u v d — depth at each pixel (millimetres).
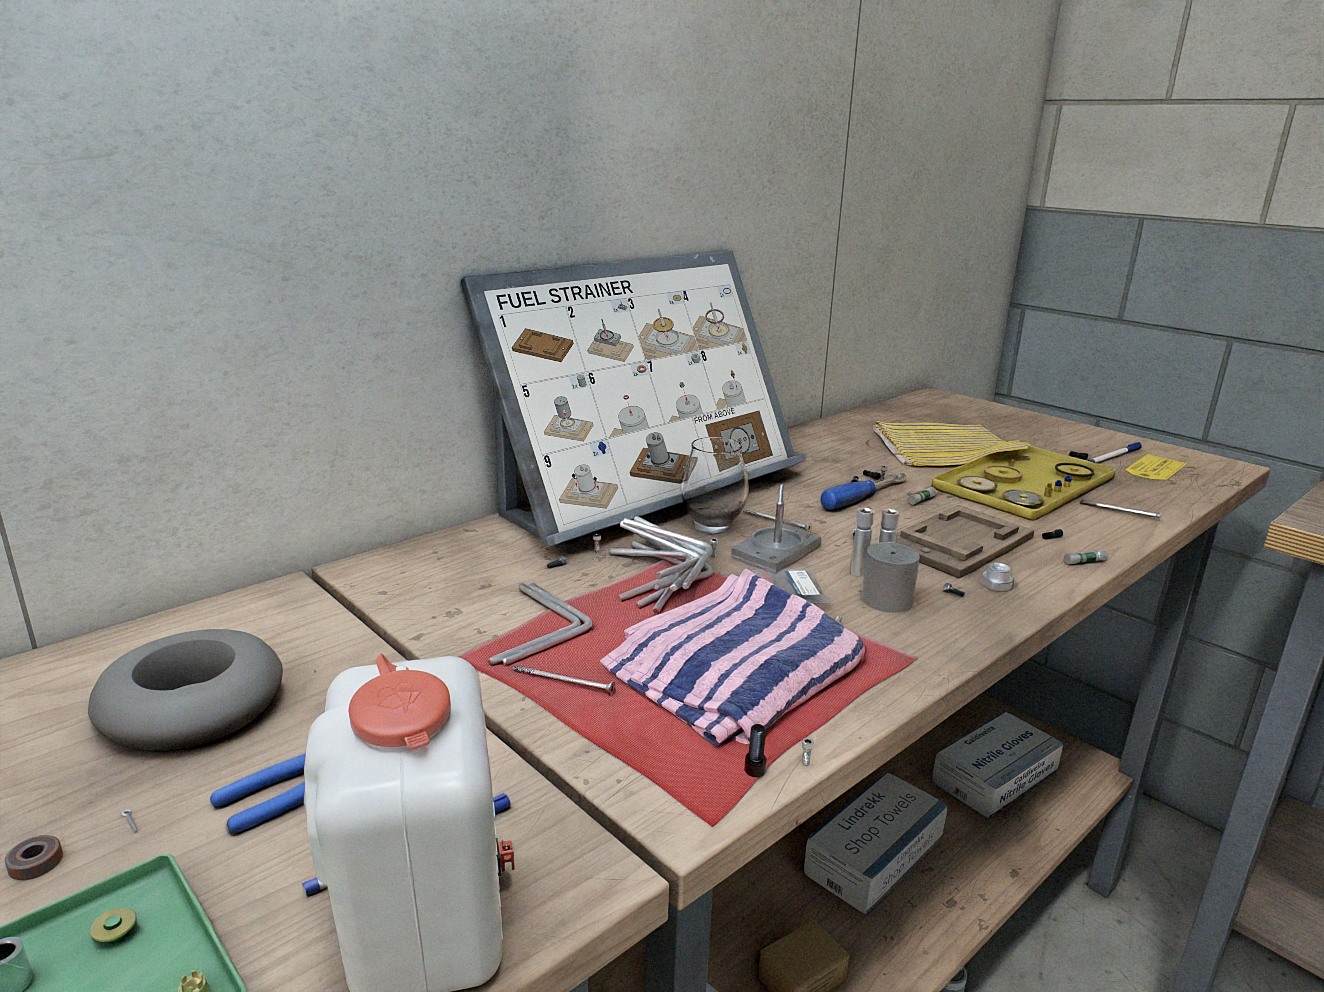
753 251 1395
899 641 925
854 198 1522
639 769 730
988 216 1826
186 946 563
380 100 947
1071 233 1862
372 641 903
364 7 909
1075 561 1093
